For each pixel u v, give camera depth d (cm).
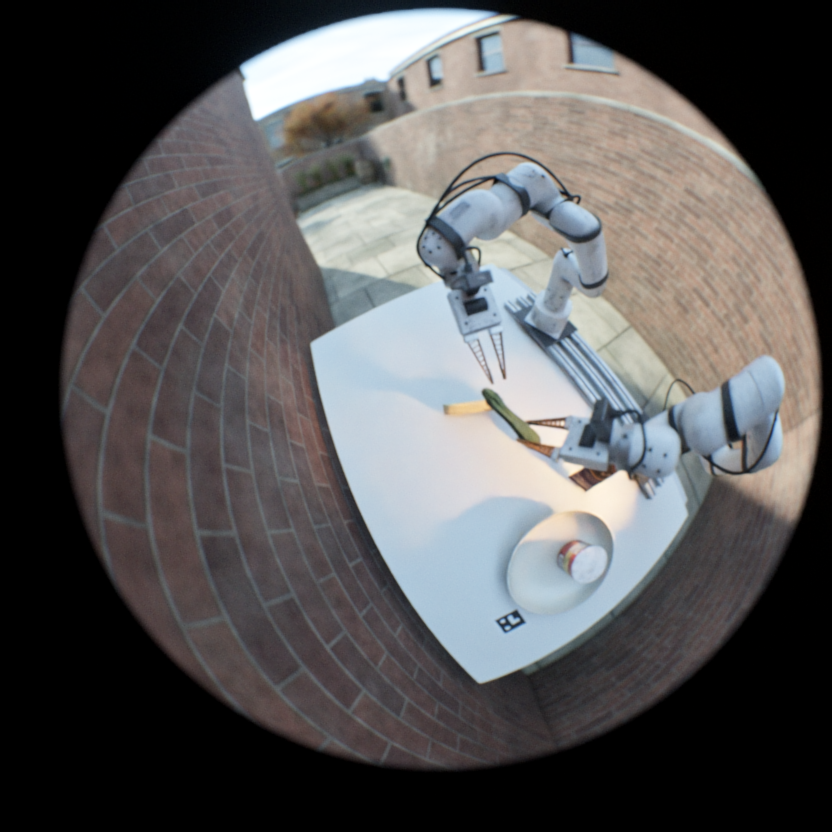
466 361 68.6
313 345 78.6
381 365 70.8
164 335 13.8
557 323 62.0
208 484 16.3
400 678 15.7
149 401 10.0
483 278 30.1
